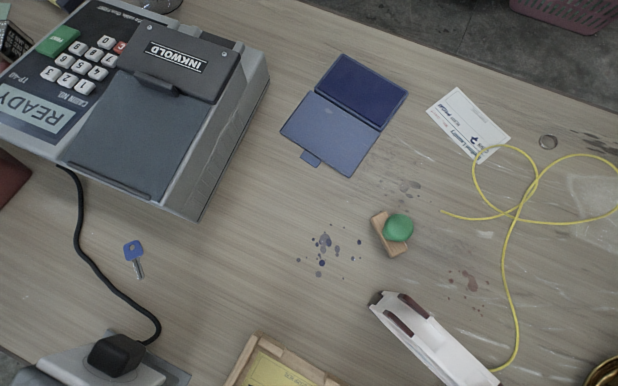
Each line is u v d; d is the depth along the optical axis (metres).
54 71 0.359
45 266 0.412
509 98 0.455
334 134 0.439
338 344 0.380
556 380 0.364
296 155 0.442
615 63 1.500
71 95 0.354
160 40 0.349
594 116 0.445
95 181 0.439
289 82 0.471
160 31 0.352
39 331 0.392
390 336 0.381
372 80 0.454
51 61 0.373
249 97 0.412
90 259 0.408
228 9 0.507
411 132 0.446
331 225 0.416
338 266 0.403
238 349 0.381
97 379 0.280
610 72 1.489
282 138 0.449
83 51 0.379
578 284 0.390
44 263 0.413
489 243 0.405
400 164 0.434
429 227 0.412
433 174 0.430
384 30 0.489
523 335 0.377
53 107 0.345
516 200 0.418
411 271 0.399
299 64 0.478
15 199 0.436
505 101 0.454
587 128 0.441
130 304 0.392
